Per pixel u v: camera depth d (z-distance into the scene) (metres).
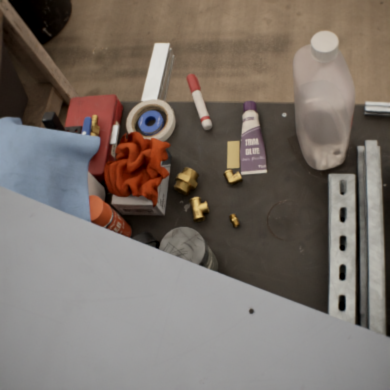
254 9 2.255
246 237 0.893
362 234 0.826
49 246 0.522
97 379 0.499
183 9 2.352
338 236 0.792
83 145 0.796
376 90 1.959
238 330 0.540
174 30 2.313
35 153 0.741
